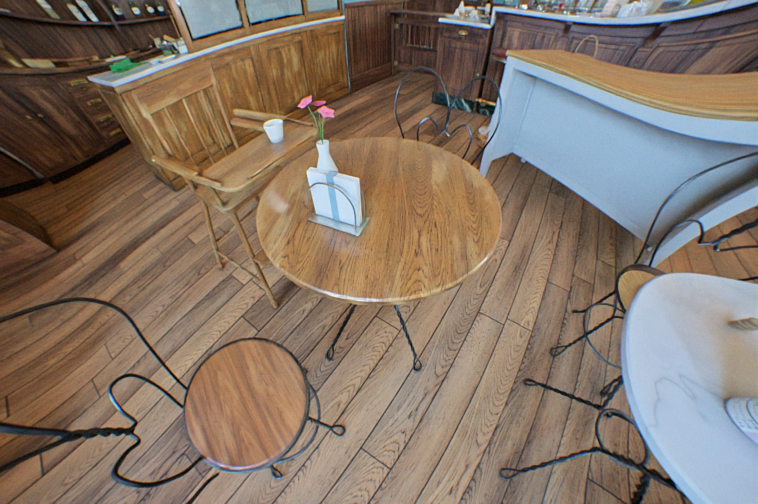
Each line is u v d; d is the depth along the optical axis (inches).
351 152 31.35
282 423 23.05
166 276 56.81
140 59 95.76
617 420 34.66
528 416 36.97
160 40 98.75
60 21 81.06
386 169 28.77
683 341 15.03
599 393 37.68
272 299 49.29
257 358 27.15
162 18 99.84
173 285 55.15
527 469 28.83
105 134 98.06
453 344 45.57
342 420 38.41
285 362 26.86
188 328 48.48
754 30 55.02
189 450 34.71
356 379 42.43
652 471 15.78
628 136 44.67
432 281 19.45
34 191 88.22
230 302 52.22
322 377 42.74
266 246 22.16
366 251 21.46
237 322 49.36
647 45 61.25
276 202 25.83
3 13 75.39
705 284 17.91
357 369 43.49
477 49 88.01
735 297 17.09
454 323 48.10
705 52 58.27
